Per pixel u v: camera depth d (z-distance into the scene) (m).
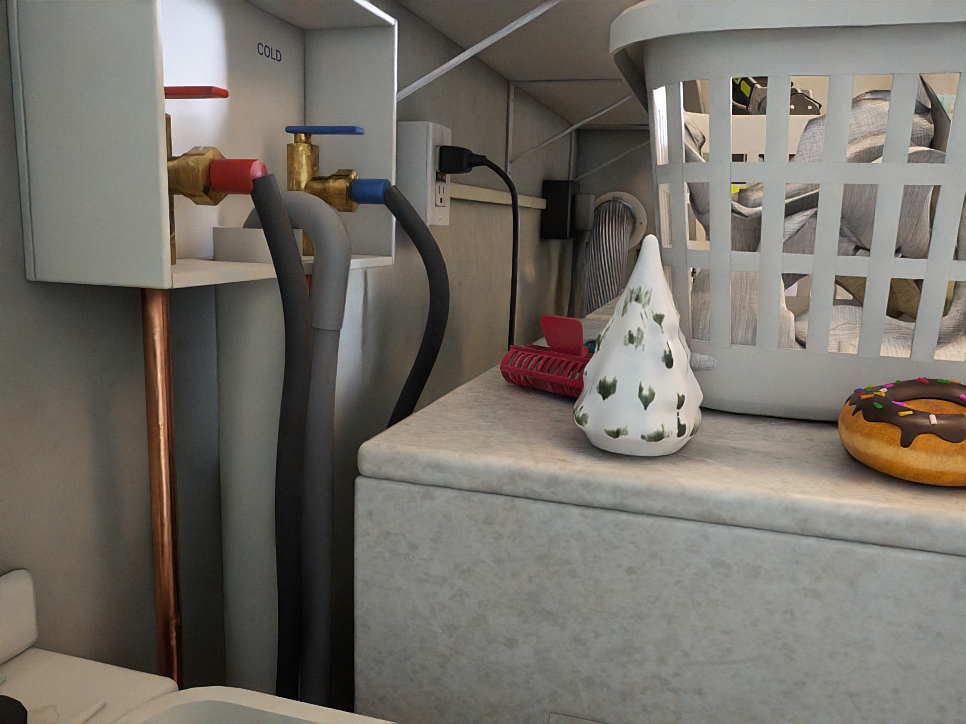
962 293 0.634
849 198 0.630
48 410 0.452
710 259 0.515
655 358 0.425
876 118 0.640
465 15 0.903
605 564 0.414
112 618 0.517
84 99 0.400
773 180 0.486
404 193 0.901
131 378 0.515
